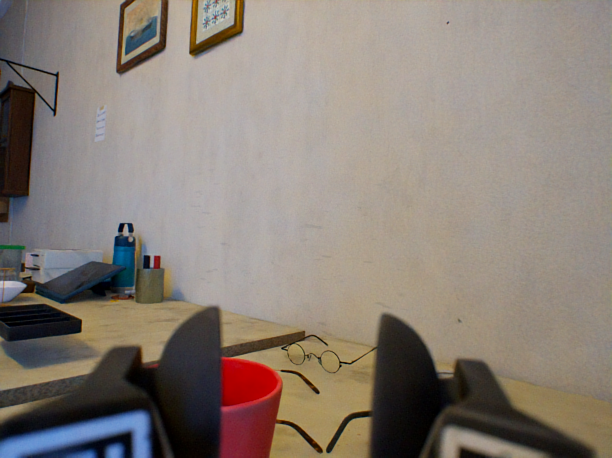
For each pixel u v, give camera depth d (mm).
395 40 799
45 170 2301
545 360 596
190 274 1241
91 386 63
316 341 798
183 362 78
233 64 1154
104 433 57
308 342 788
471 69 694
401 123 780
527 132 630
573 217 583
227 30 1144
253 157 1071
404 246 761
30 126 2514
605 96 565
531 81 630
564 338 582
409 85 773
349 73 872
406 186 765
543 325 600
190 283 1238
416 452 74
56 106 2229
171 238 1328
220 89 1190
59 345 696
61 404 56
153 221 1416
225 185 1147
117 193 1630
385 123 804
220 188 1162
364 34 851
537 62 625
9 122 2434
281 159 999
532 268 615
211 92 1220
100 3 1877
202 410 73
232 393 326
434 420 79
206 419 73
